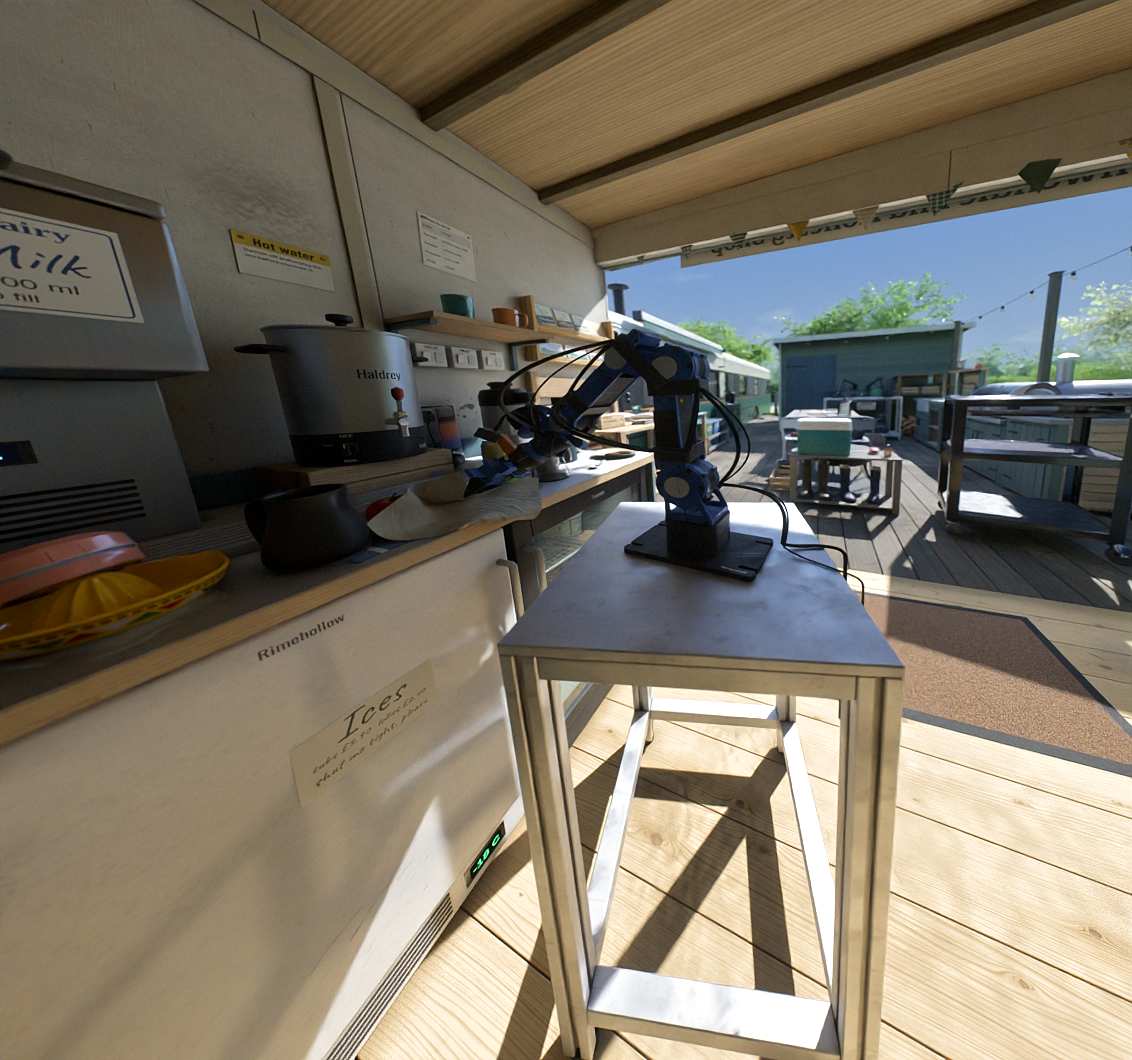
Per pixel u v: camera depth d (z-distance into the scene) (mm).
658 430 496
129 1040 292
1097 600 1360
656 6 751
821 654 317
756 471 3701
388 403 701
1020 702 932
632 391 3710
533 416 598
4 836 246
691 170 1358
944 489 2375
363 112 886
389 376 702
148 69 604
